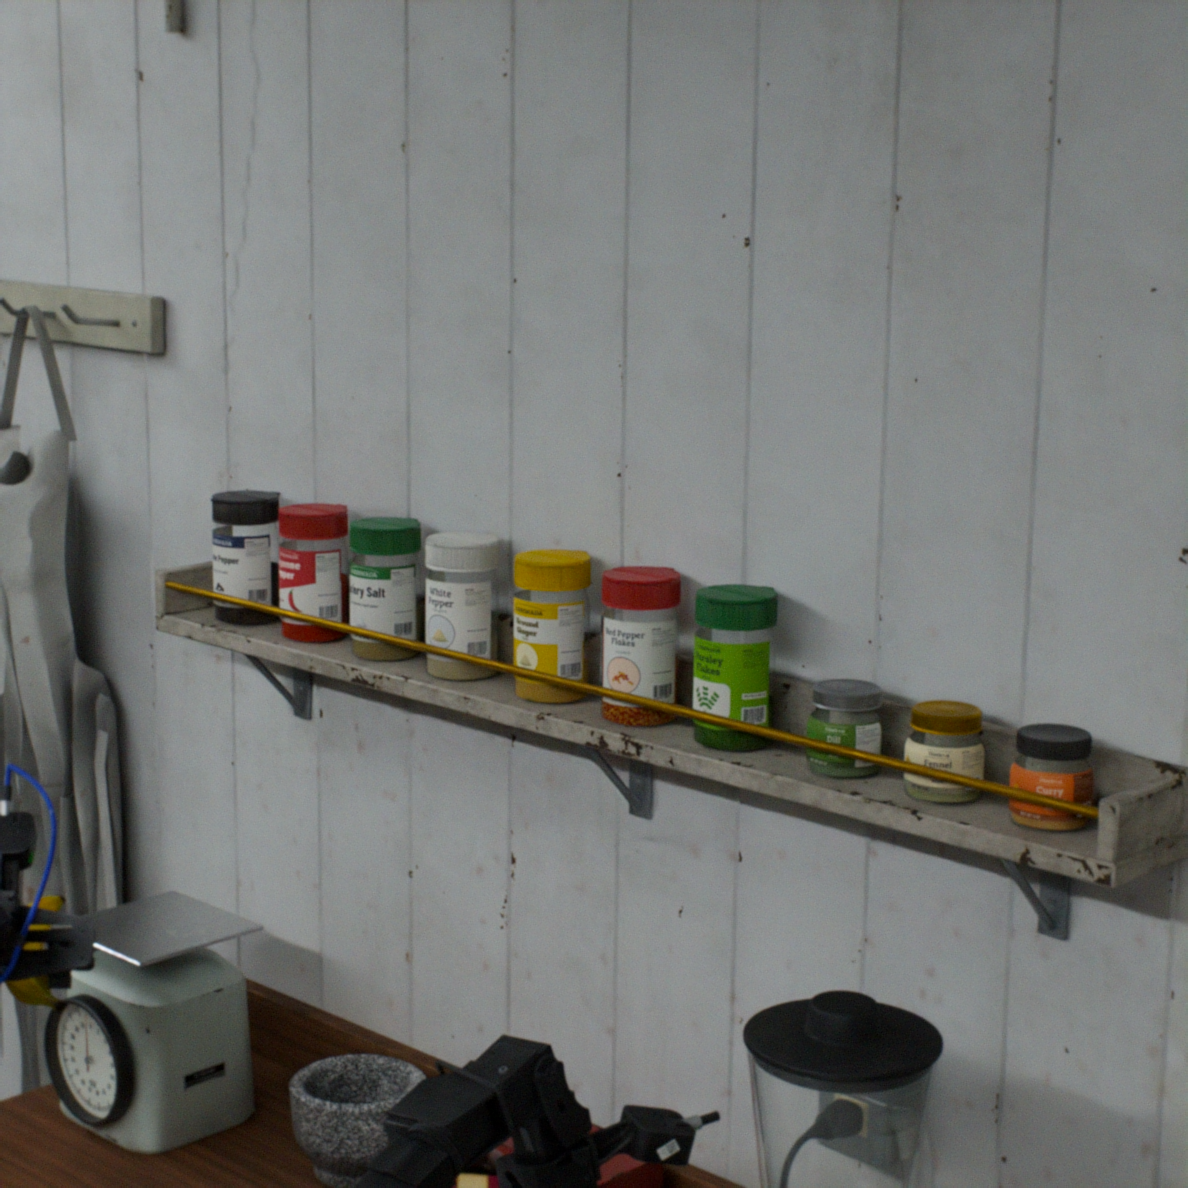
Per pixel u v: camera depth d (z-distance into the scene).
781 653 1.948
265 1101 2.390
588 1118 1.674
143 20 2.420
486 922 2.256
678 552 2.012
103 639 2.638
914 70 1.772
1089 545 1.727
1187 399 1.653
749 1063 2.043
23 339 2.582
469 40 2.096
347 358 2.275
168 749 2.582
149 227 2.465
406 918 2.339
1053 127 1.698
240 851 2.517
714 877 2.039
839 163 1.833
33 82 2.573
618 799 2.109
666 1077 2.116
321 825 2.412
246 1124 2.336
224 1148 2.282
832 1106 1.890
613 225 2.008
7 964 1.999
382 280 2.224
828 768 1.823
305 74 2.257
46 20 2.539
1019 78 1.709
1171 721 1.701
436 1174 1.559
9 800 2.033
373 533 2.157
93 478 2.605
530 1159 1.666
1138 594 1.704
